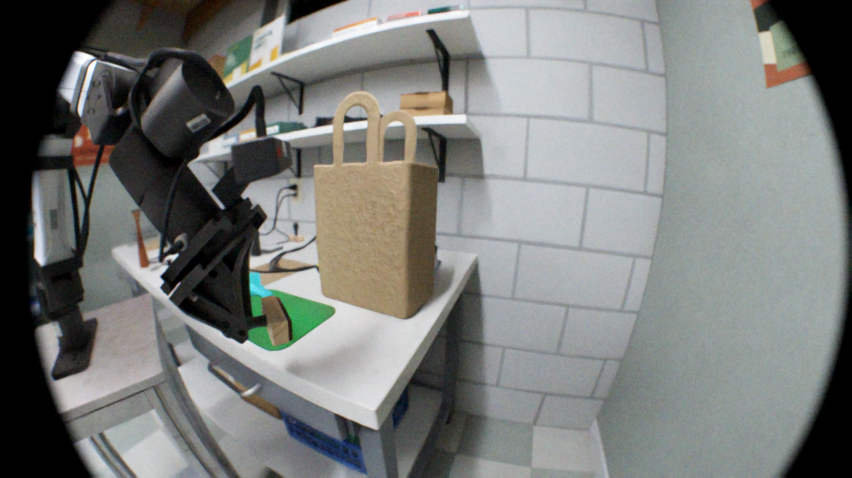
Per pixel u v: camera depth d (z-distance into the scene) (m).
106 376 0.166
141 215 1.213
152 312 0.342
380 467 0.364
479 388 1.024
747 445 0.189
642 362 0.666
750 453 0.175
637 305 0.763
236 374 0.370
